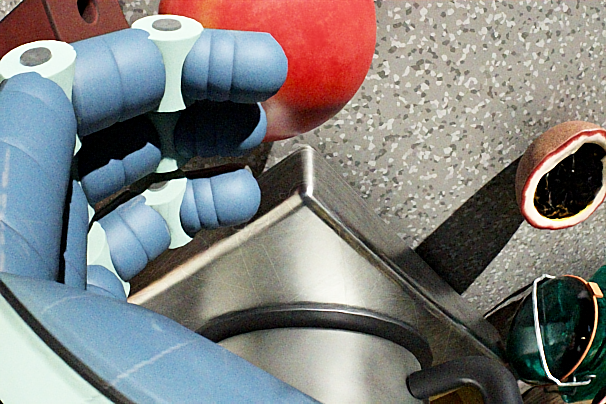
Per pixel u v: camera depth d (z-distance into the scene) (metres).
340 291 0.179
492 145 0.206
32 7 0.108
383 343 0.184
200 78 0.062
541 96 0.196
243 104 0.076
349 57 0.118
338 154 0.201
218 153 0.076
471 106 0.195
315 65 0.112
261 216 0.161
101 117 0.051
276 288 0.176
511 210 0.227
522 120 0.201
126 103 0.054
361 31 0.119
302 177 0.163
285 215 0.158
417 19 0.176
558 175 0.181
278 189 0.167
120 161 0.062
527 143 0.208
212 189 0.077
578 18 0.180
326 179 0.174
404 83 0.188
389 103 0.191
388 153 0.203
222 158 0.197
